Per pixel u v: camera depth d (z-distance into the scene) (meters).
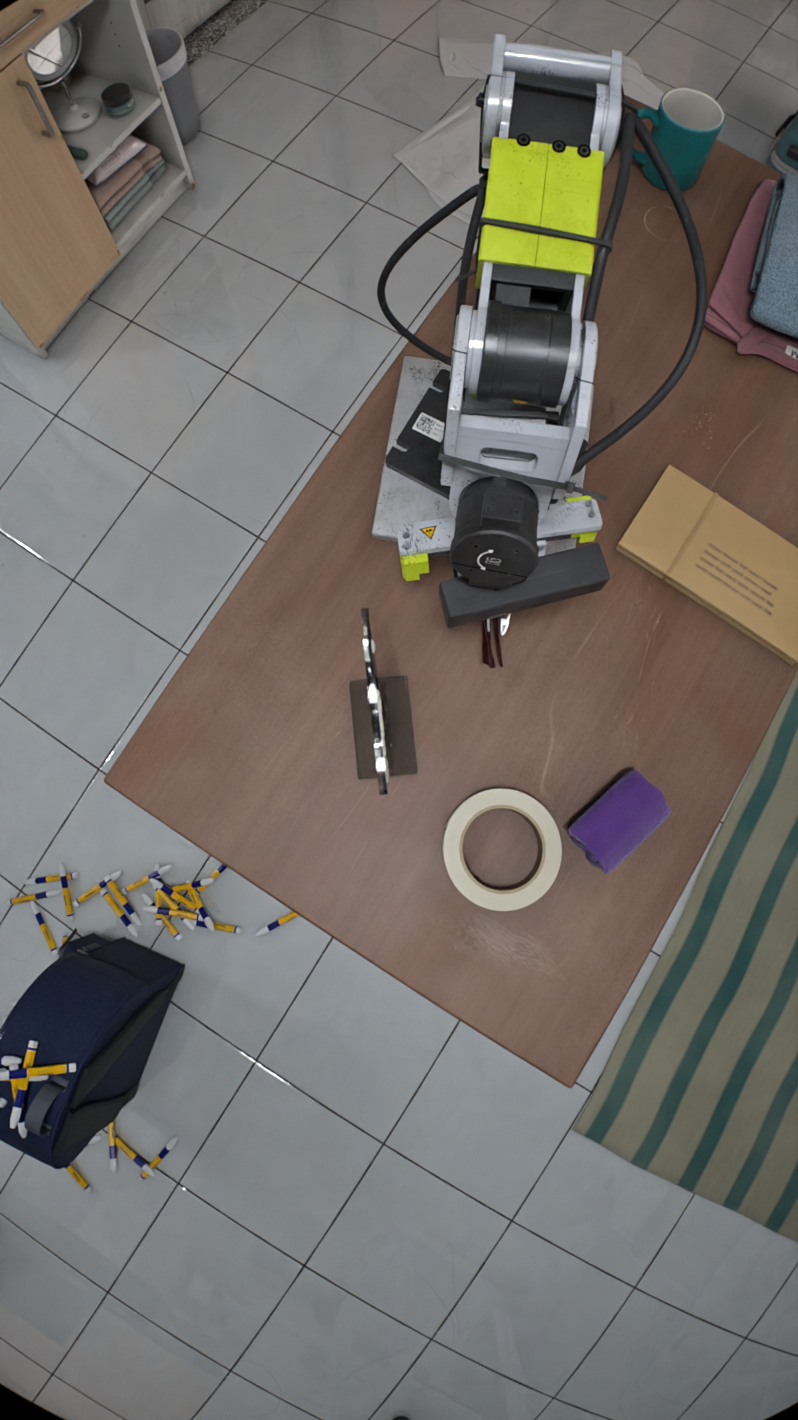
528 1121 1.291
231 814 0.667
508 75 0.356
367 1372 1.199
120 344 1.576
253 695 0.687
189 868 1.372
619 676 0.691
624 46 1.768
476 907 0.653
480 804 0.644
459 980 0.641
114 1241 1.242
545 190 0.367
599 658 0.694
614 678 0.691
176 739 0.679
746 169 0.808
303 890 0.655
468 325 0.375
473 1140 1.284
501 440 0.401
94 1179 1.264
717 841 1.377
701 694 0.688
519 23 1.781
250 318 1.587
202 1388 1.186
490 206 0.370
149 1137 1.280
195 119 1.653
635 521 0.706
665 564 0.698
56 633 1.454
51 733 1.417
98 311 1.593
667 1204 1.261
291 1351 1.206
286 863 0.659
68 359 1.570
